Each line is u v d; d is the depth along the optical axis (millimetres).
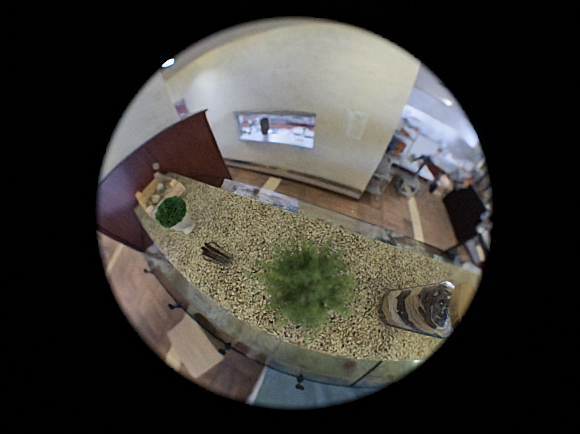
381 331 198
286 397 271
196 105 1760
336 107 1298
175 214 274
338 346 191
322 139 1781
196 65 1001
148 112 333
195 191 467
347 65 805
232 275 290
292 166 2481
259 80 1233
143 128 353
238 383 733
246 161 2783
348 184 2294
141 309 1038
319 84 1113
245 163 2853
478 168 2233
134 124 292
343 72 892
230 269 299
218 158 999
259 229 369
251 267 305
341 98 1174
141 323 884
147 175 463
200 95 1547
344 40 567
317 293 128
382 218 2286
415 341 157
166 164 566
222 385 664
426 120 2885
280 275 162
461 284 82
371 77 815
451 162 2950
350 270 300
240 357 994
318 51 758
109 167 245
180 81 1251
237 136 2266
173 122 517
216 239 346
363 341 190
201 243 336
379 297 251
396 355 148
